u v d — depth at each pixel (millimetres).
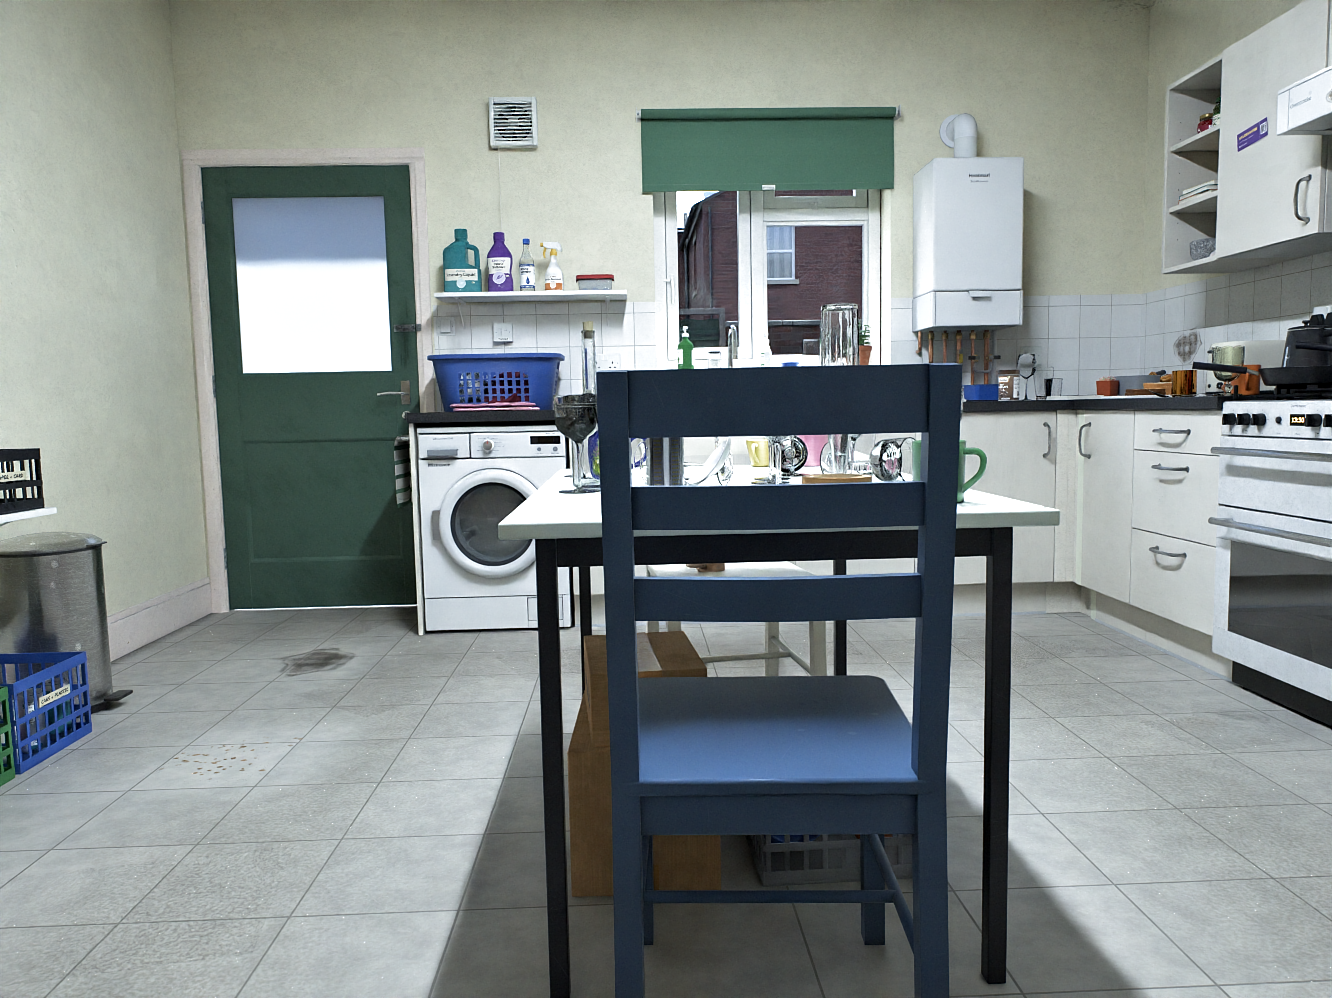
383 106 4149
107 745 2580
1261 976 1447
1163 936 1560
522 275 4072
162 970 1521
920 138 4251
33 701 2500
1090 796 2118
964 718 2659
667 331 4478
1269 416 2636
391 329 4246
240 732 2665
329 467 4301
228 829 2038
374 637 3772
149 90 3891
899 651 3395
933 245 4004
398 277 4222
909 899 1693
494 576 3751
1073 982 1442
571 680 3113
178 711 2868
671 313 4458
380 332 4256
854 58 4207
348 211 4201
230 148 4141
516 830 2005
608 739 1718
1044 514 1317
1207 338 3863
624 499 1056
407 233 4205
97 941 1610
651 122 4186
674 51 4175
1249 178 3116
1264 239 3050
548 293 4037
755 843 1820
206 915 1687
